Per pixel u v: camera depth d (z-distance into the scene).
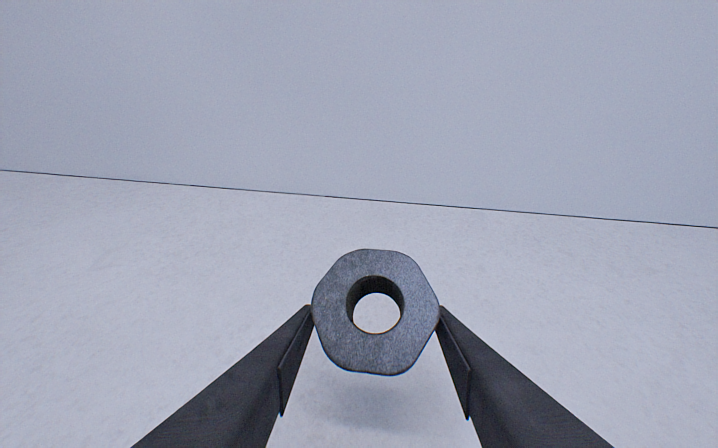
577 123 0.319
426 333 0.126
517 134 0.331
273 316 0.244
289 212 0.369
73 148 0.401
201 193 0.399
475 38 0.285
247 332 0.232
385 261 0.143
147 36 0.313
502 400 0.078
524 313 0.255
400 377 0.207
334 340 0.127
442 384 0.204
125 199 0.381
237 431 0.070
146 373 0.204
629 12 0.263
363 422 0.184
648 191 0.353
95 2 0.300
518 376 0.088
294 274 0.283
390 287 0.145
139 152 0.394
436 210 0.383
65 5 0.304
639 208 0.367
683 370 0.218
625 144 0.326
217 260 0.296
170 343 0.222
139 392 0.194
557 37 0.278
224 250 0.308
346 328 0.129
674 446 0.179
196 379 0.201
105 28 0.313
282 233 0.334
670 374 0.215
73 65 0.338
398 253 0.144
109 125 0.376
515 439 0.067
